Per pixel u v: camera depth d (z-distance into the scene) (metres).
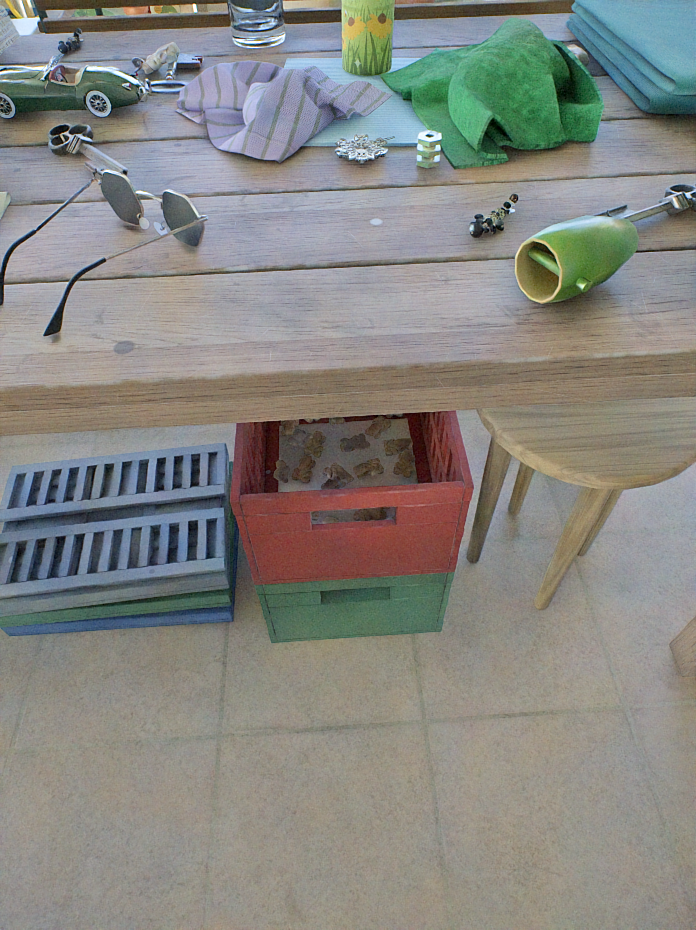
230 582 1.071
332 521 0.936
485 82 0.614
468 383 0.427
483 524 1.059
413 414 1.100
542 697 1.004
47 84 0.664
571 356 0.415
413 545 0.841
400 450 1.038
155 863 0.865
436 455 0.953
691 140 0.624
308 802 0.911
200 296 0.466
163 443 1.377
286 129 0.609
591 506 0.844
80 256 0.505
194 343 0.430
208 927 0.818
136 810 0.908
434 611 1.004
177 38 0.861
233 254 0.503
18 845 0.882
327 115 0.643
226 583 1.017
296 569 0.871
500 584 1.137
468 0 3.014
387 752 0.954
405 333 0.433
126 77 0.680
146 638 1.081
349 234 0.519
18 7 2.483
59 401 0.416
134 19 1.157
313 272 0.484
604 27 0.767
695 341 0.422
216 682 1.029
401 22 0.891
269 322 0.444
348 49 0.731
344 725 0.981
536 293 0.451
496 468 0.936
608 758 0.943
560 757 0.945
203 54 0.817
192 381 0.410
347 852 0.870
